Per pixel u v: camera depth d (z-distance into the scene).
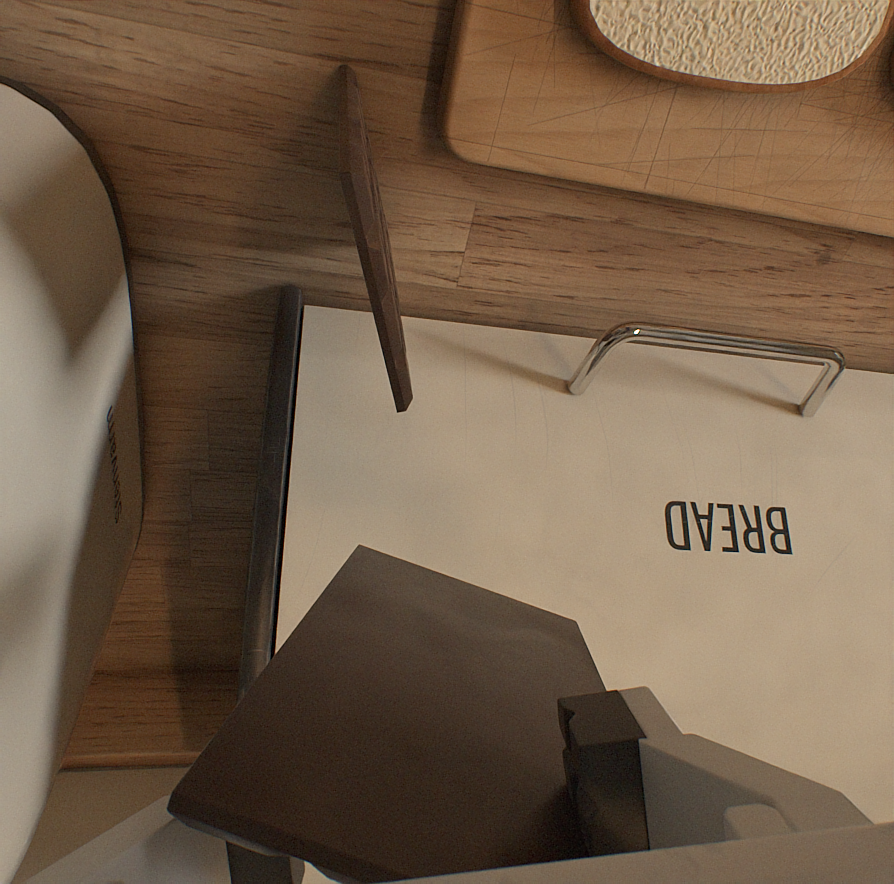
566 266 0.297
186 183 0.253
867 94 0.242
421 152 0.257
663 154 0.247
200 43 0.224
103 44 0.221
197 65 0.228
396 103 0.244
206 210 0.261
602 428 0.273
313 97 0.239
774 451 0.289
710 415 0.292
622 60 0.212
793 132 0.248
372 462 0.241
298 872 0.091
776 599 0.265
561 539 0.248
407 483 0.241
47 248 0.191
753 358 0.332
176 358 0.302
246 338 0.300
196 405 0.321
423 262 0.287
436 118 0.246
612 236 0.290
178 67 0.228
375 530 0.232
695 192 0.259
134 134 0.240
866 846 0.053
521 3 0.210
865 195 0.269
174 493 0.356
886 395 0.335
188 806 0.075
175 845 0.080
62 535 0.215
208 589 0.412
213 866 0.085
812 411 0.302
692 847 0.055
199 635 0.442
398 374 0.178
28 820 0.224
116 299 0.246
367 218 0.150
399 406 0.185
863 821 0.065
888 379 0.347
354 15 0.224
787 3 0.208
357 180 0.144
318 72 0.234
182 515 0.368
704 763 0.079
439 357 0.275
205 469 0.348
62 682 0.235
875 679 0.275
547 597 0.242
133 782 0.414
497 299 0.304
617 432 0.273
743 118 0.242
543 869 0.055
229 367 0.309
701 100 0.236
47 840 0.382
